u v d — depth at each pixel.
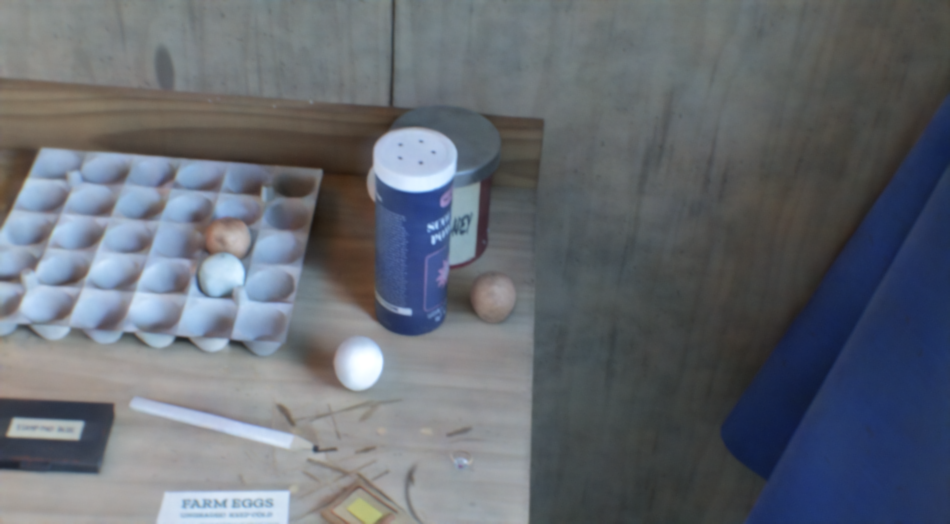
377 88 1.371
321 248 1.344
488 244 1.362
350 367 1.163
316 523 1.095
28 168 1.411
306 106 1.377
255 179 1.393
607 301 1.560
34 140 1.420
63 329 1.217
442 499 1.120
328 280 1.310
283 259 1.321
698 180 1.431
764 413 1.509
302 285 1.302
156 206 1.354
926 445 1.169
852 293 1.348
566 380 1.655
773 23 1.295
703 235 1.483
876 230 1.297
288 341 1.246
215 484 1.118
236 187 1.387
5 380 1.191
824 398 1.266
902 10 1.278
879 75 1.329
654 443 1.728
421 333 1.257
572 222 1.480
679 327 1.583
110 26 1.337
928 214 1.125
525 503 1.122
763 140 1.391
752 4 1.282
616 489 1.796
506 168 1.413
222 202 1.341
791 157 1.404
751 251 1.496
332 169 1.426
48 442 1.120
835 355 1.403
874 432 1.224
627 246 1.500
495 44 1.328
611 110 1.375
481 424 1.183
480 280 1.244
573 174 1.434
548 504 1.826
